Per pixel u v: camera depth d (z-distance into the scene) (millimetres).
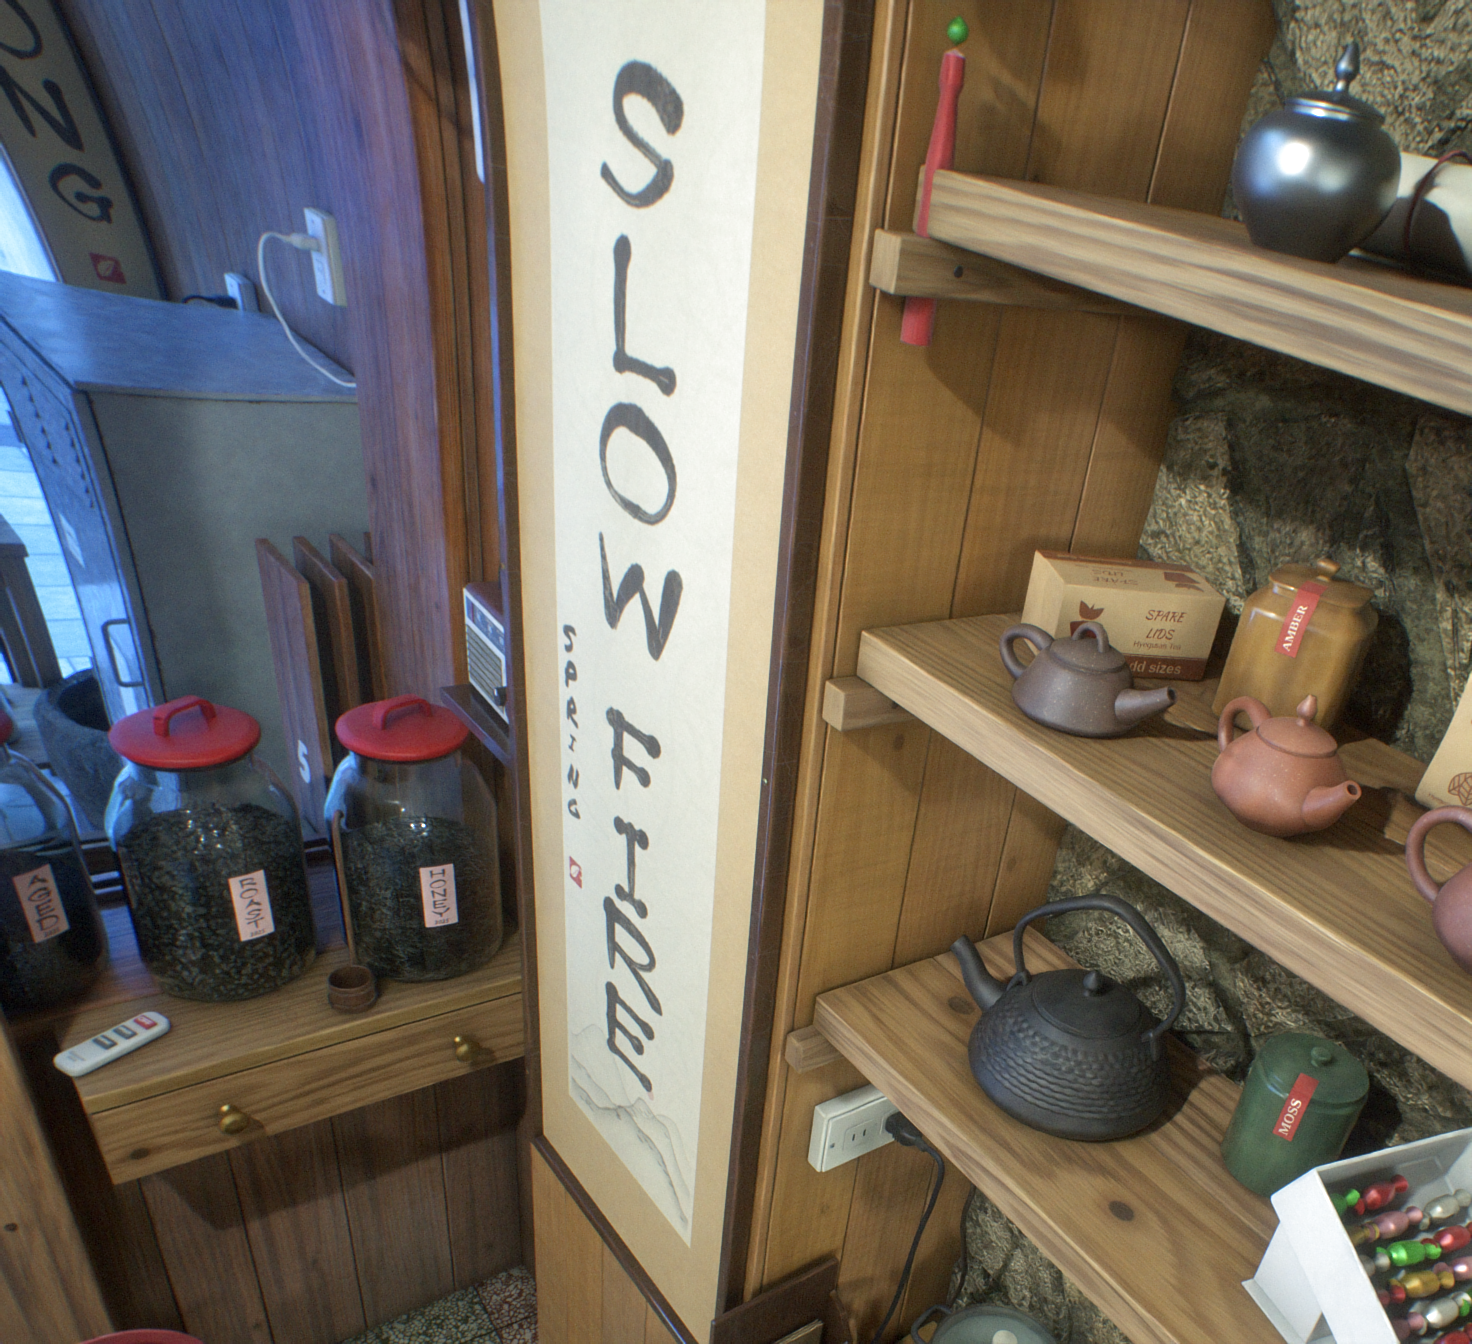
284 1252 1967
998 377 808
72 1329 1611
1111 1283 833
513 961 1761
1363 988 615
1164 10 739
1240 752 681
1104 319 839
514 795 1272
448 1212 2155
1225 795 684
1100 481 922
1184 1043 1112
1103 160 768
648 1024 1213
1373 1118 965
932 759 967
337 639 1832
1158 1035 930
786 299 746
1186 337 898
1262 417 885
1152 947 893
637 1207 1376
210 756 1423
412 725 1552
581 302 927
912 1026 1015
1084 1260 848
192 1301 1902
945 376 780
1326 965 627
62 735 2727
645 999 1201
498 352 1024
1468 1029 578
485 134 938
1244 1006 1029
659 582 954
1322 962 629
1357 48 573
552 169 906
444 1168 2092
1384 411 813
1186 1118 984
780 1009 1021
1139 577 848
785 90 696
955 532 855
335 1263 2049
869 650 840
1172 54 759
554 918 1322
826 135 662
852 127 666
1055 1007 932
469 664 1445
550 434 1022
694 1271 1300
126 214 2746
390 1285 2159
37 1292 1553
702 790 996
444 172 1312
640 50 786
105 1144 1469
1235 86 803
